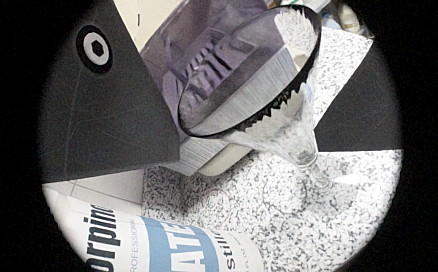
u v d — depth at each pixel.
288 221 0.180
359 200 0.143
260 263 0.168
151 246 0.096
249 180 0.244
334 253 0.135
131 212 0.237
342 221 0.145
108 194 0.228
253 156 0.260
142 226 0.106
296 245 0.162
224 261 0.132
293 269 0.151
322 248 0.144
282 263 0.161
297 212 0.178
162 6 0.971
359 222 0.134
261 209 0.210
